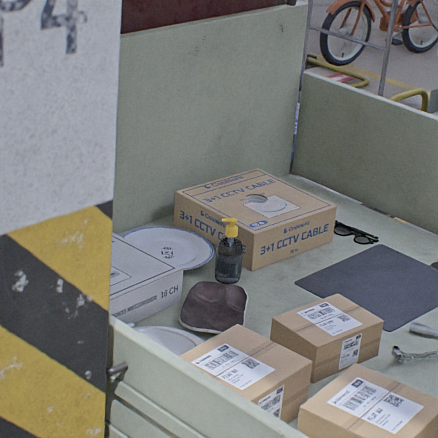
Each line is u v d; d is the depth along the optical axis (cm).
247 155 310.4
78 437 170.3
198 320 243.6
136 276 243.6
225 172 306.0
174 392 171.8
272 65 304.3
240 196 283.9
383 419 175.3
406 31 663.4
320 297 260.0
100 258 159.5
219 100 293.2
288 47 306.6
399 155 297.8
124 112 269.1
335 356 227.7
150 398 176.7
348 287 265.3
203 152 296.1
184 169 292.9
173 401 172.6
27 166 143.2
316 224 280.3
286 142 321.6
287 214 276.2
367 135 303.8
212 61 285.7
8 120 138.2
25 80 137.9
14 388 156.1
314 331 227.9
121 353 179.2
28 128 141.0
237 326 221.3
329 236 286.2
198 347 212.9
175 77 277.8
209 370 205.8
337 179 315.6
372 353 236.4
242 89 298.5
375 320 234.1
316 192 316.9
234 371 206.2
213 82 288.9
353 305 239.3
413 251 286.8
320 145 316.9
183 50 276.4
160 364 172.5
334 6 618.0
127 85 266.5
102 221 157.1
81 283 158.5
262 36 296.7
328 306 238.0
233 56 291.0
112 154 153.8
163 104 278.1
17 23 133.9
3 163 140.1
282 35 302.8
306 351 225.3
